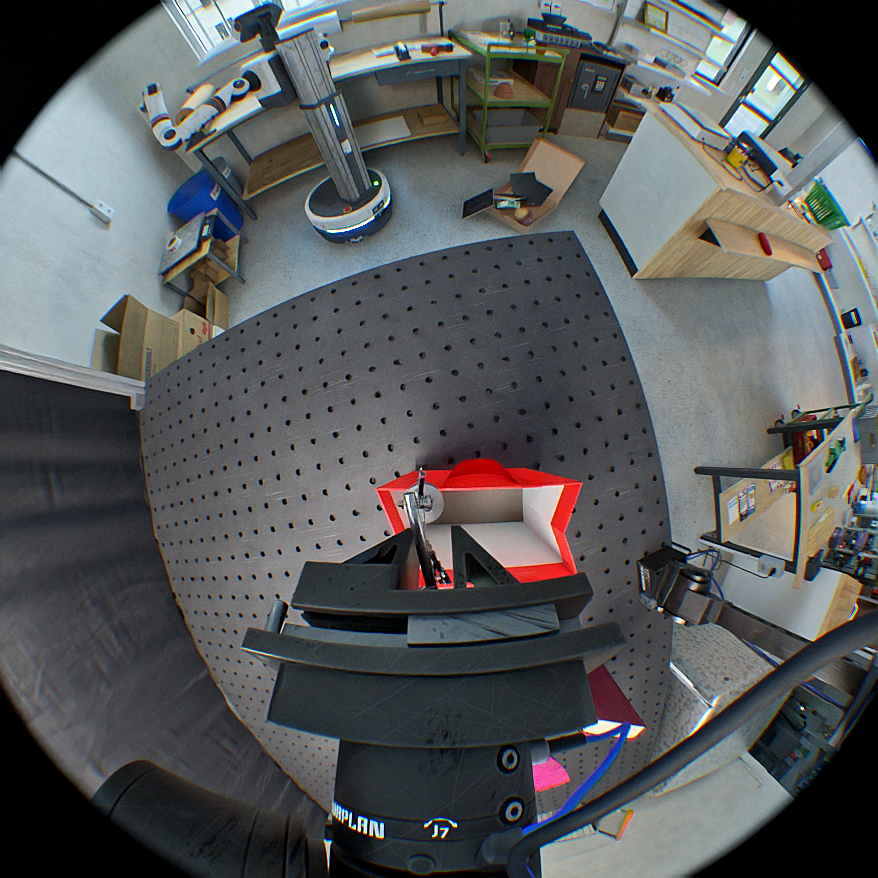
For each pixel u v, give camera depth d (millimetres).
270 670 497
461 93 996
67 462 307
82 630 199
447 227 1499
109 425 456
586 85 971
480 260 538
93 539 332
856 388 1005
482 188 1514
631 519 485
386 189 1282
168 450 552
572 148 1523
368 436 524
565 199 1481
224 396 549
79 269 531
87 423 380
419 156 1569
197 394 556
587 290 522
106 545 368
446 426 517
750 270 1179
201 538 534
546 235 536
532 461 505
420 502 104
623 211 1206
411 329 534
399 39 758
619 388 505
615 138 1480
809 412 1068
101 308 731
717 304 1371
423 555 102
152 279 1086
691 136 519
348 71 717
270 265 1553
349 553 510
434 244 1493
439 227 1501
